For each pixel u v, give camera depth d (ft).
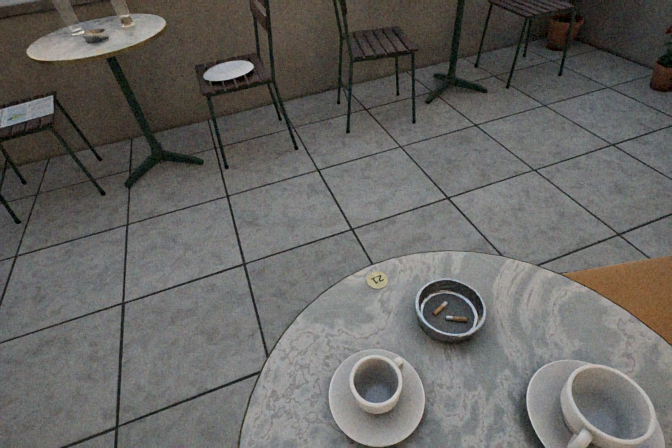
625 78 8.364
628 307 2.673
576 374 1.393
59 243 6.014
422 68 9.573
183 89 7.910
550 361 1.664
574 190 5.932
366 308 1.930
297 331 1.868
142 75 7.473
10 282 5.497
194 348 4.509
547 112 7.628
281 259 5.399
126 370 4.377
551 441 1.398
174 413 3.986
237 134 7.970
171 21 7.061
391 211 5.924
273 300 4.907
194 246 5.722
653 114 7.275
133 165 7.437
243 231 5.868
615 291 2.772
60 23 6.516
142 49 7.188
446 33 9.189
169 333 4.683
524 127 7.305
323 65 8.630
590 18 9.550
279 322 4.667
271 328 4.616
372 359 1.535
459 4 7.337
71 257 5.764
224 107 8.458
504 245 5.251
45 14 6.371
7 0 6.342
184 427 3.878
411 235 5.529
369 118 8.015
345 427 1.484
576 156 6.547
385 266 2.113
